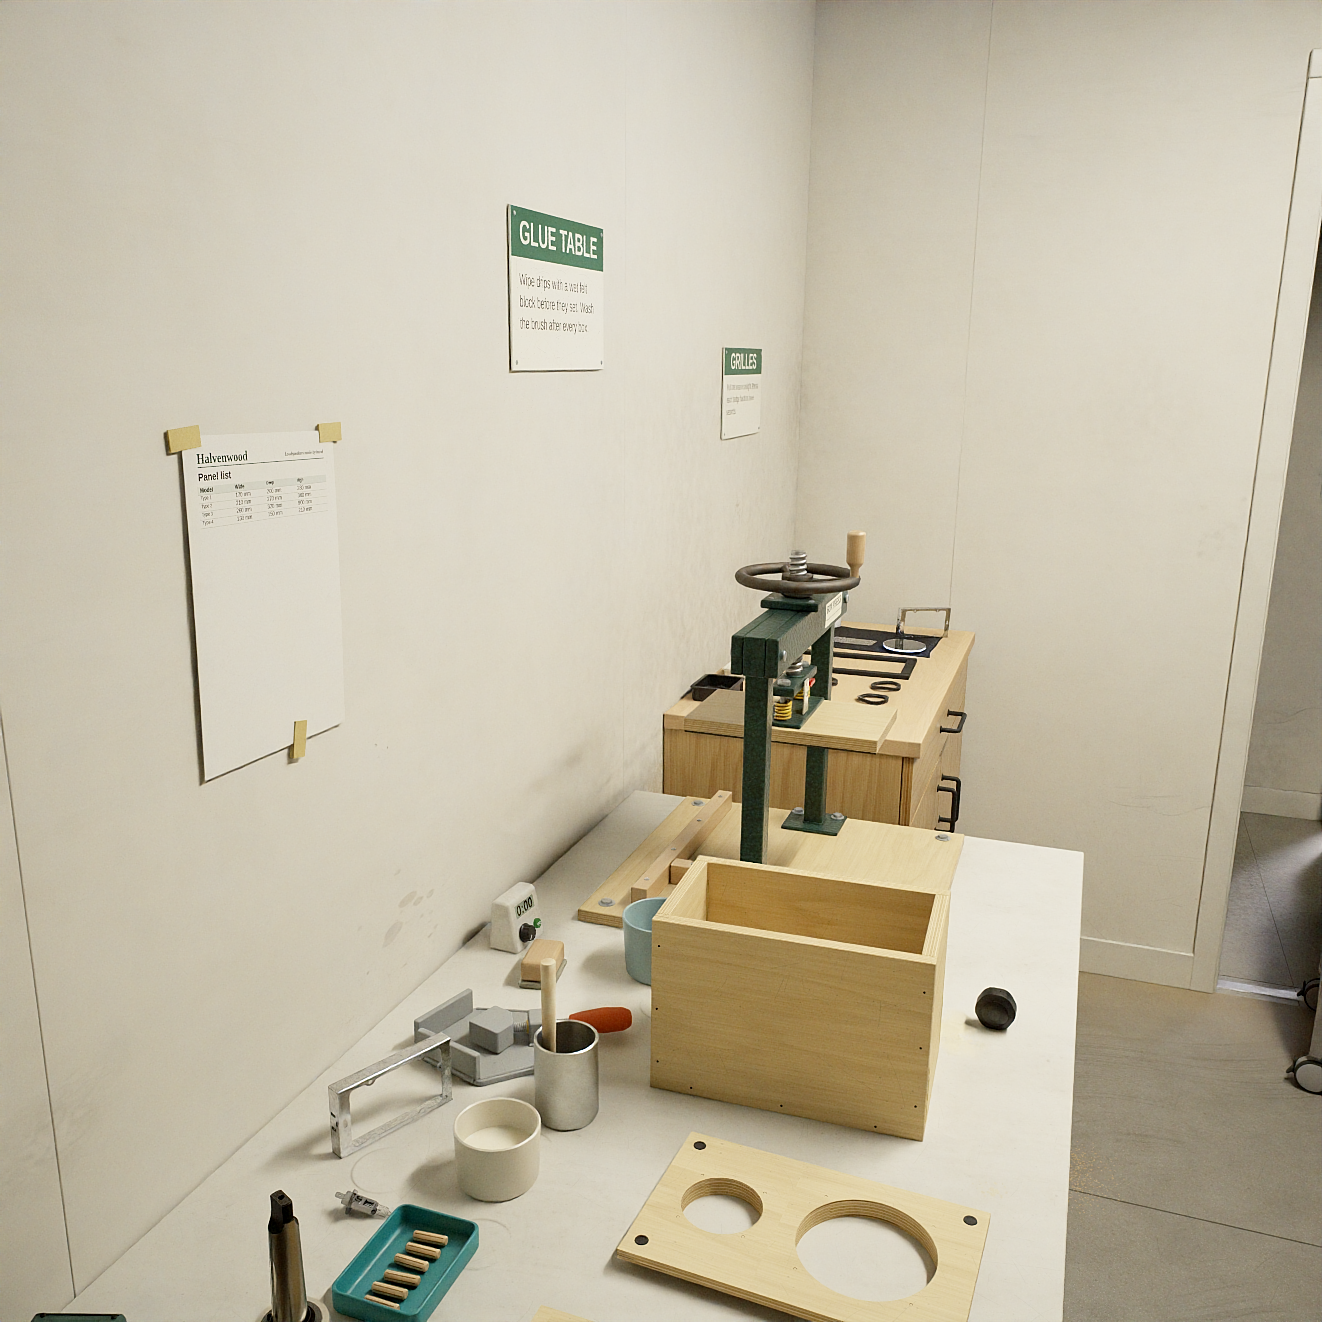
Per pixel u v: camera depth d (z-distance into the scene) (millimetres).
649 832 1914
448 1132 1170
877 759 2095
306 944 1221
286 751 1160
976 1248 999
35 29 821
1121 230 2668
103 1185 983
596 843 1869
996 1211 1069
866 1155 1143
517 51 1462
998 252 2765
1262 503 2681
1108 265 2692
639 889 1602
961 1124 1191
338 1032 1291
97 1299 959
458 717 1479
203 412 1009
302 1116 1192
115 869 963
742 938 1173
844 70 2791
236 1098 1137
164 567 983
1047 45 2636
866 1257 1013
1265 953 3173
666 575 2163
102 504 916
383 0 1195
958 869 1787
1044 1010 1401
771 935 1169
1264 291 2599
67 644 896
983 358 2828
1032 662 2947
